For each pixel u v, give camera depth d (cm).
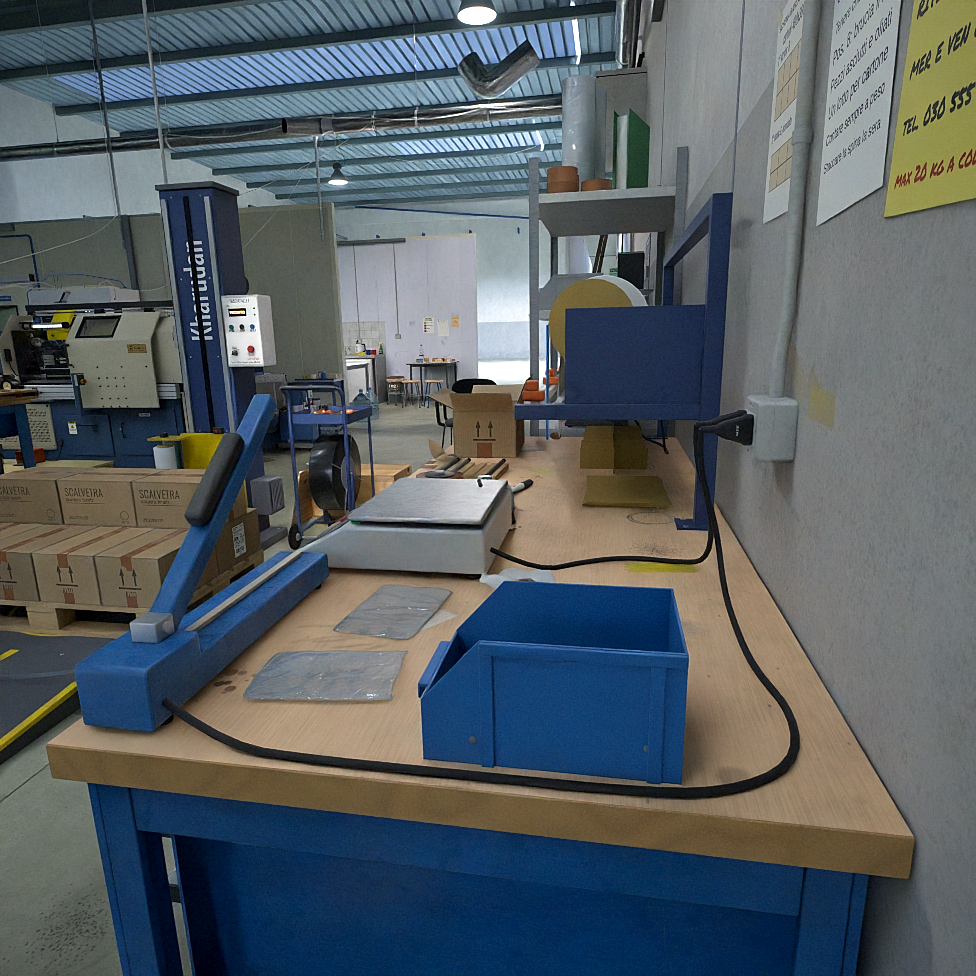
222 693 75.7
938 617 50.3
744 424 91.8
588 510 148.1
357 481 436.2
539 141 2170.5
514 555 119.7
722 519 138.9
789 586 91.1
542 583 72.5
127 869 71.7
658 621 71.0
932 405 52.0
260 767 62.8
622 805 56.6
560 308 131.8
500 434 209.2
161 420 647.4
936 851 49.8
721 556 94.2
